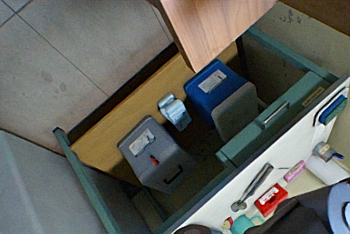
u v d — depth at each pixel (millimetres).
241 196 858
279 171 946
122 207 1191
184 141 1364
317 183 1223
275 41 826
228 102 953
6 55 729
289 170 1043
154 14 916
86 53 864
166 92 1028
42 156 926
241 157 720
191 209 686
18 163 774
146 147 992
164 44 1029
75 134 1067
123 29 884
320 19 210
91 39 842
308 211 54
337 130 1034
